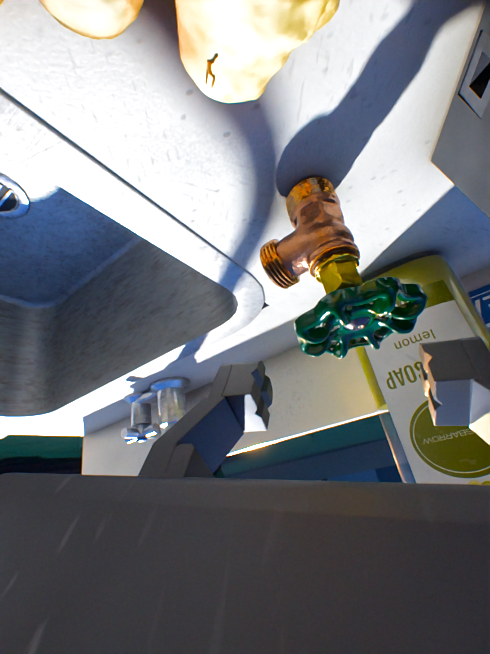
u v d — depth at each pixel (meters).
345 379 0.320
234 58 0.087
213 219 0.176
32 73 0.107
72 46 0.103
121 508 0.067
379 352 0.233
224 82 0.093
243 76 0.092
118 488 0.072
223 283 0.228
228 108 0.127
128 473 0.458
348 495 0.056
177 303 0.323
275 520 0.055
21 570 0.063
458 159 0.145
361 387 0.309
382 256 0.237
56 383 0.417
